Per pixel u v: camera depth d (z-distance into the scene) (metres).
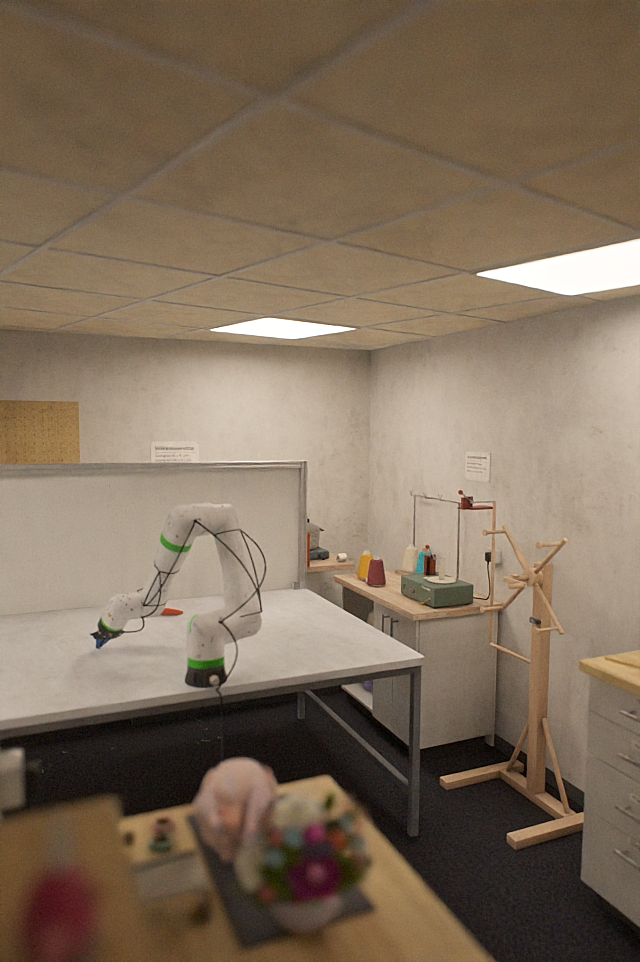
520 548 3.481
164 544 2.568
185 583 3.709
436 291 2.754
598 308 2.973
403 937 1.104
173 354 4.351
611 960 2.227
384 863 1.290
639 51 0.988
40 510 3.385
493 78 1.068
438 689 3.498
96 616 3.346
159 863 1.194
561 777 3.251
